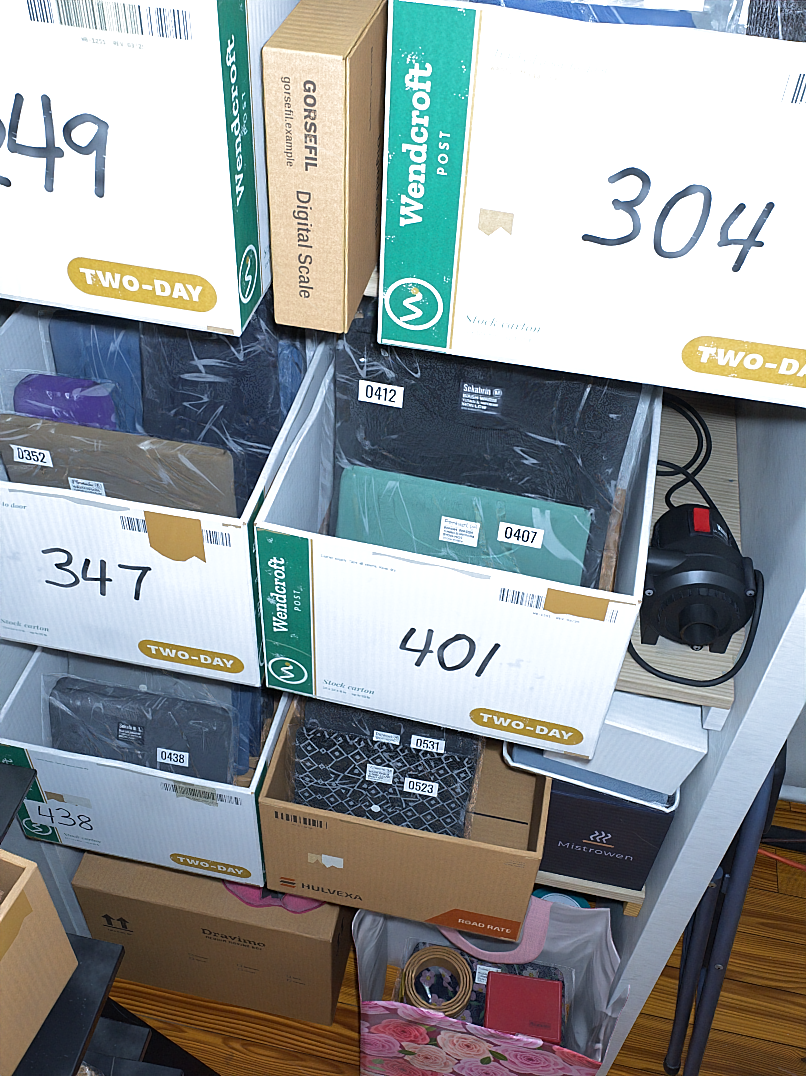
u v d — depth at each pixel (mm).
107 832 1262
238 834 1198
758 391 662
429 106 577
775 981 1767
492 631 856
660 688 1014
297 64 580
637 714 1099
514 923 1214
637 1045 1684
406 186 612
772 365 647
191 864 1275
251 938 1504
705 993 1367
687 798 1153
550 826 1235
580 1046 1563
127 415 1090
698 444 1267
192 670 990
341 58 573
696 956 1353
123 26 563
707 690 1010
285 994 1626
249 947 1527
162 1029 1670
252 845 1209
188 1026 1675
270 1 629
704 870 1156
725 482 1227
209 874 1284
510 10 536
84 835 1279
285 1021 1687
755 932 1827
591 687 877
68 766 1166
